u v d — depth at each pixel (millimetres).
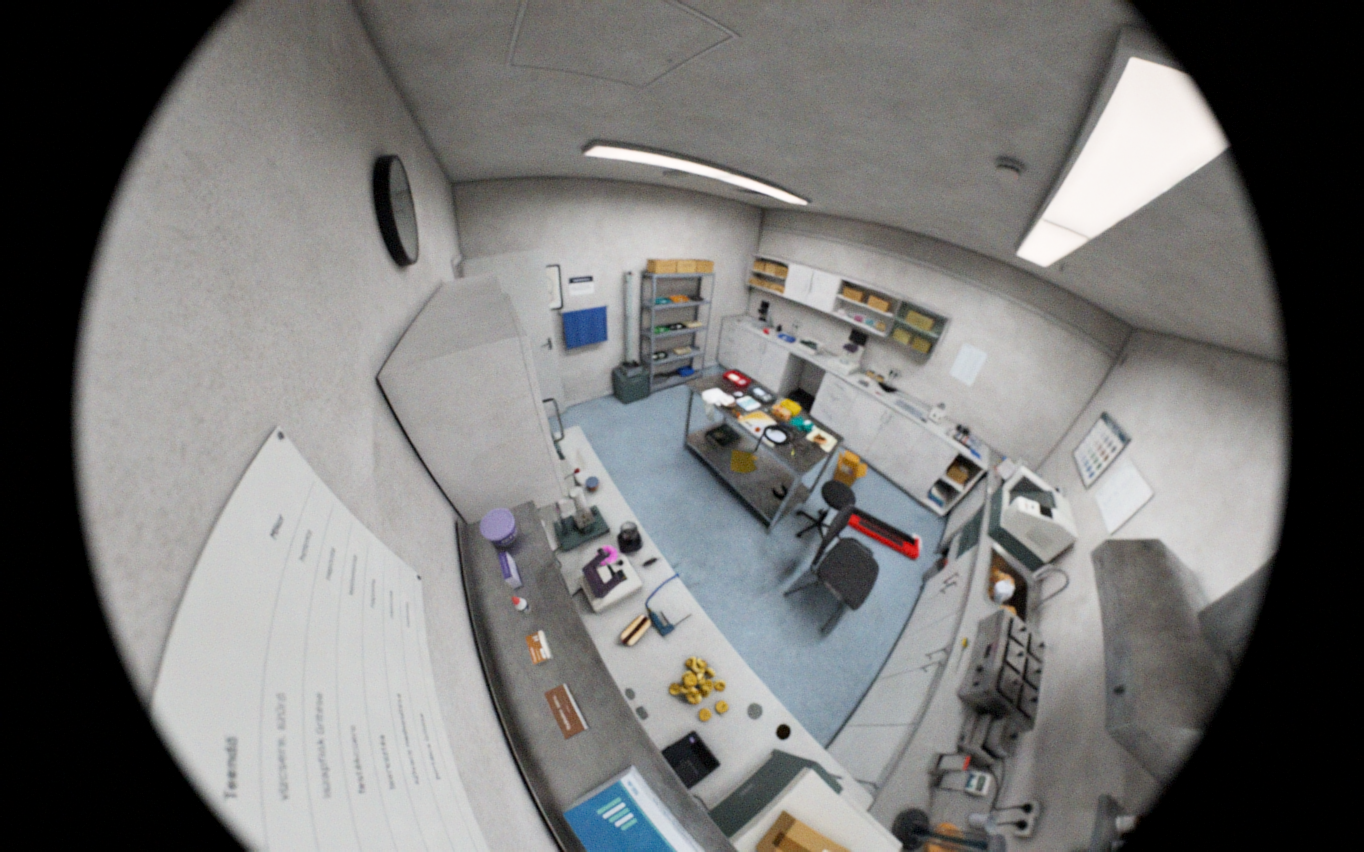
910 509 2643
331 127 139
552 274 2680
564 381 3498
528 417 581
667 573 1221
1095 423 1043
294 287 145
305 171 121
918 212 1503
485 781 149
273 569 77
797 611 1827
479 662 330
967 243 1706
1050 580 879
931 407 2767
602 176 2273
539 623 436
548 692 325
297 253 142
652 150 1389
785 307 4160
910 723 677
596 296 3142
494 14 213
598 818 166
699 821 195
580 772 243
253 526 71
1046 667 519
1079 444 1189
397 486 336
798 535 2359
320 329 198
